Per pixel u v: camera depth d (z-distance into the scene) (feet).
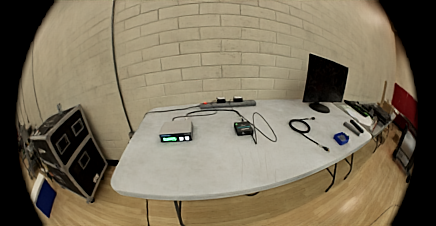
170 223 2.805
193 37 2.741
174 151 1.942
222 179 1.510
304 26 2.656
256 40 2.905
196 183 1.462
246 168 1.638
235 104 3.182
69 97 2.657
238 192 1.382
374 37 2.119
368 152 3.819
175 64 3.018
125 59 2.693
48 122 1.700
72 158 2.020
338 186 3.062
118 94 3.121
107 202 2.887
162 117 2.878
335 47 2.942
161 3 2.128
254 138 2.163
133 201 3.224
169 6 2.218
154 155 1.853
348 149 1.615
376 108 2.842
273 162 1.684
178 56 2.930
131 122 3.617
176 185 1.425
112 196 3.165
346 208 2.153
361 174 2.970
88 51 2.202
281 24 2.669
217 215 3.110
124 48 2.536
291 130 2.301
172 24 2.491
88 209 2.290
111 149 4.030
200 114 2.934
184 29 2.606
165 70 3.054
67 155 1.823
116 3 1.735
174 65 3.027
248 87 3.537
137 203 3.193
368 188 2.188
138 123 3.667
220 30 2.719
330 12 2.210
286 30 2.758
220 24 2.639
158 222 2.771
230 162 1.744
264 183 1.411
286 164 1.623
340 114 2.829
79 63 2.260
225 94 3.570
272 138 2.136
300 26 2.667
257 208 3.204
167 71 3.075
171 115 2.943
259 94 3.671
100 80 2.779
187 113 2.864
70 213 1.619
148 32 2.478
